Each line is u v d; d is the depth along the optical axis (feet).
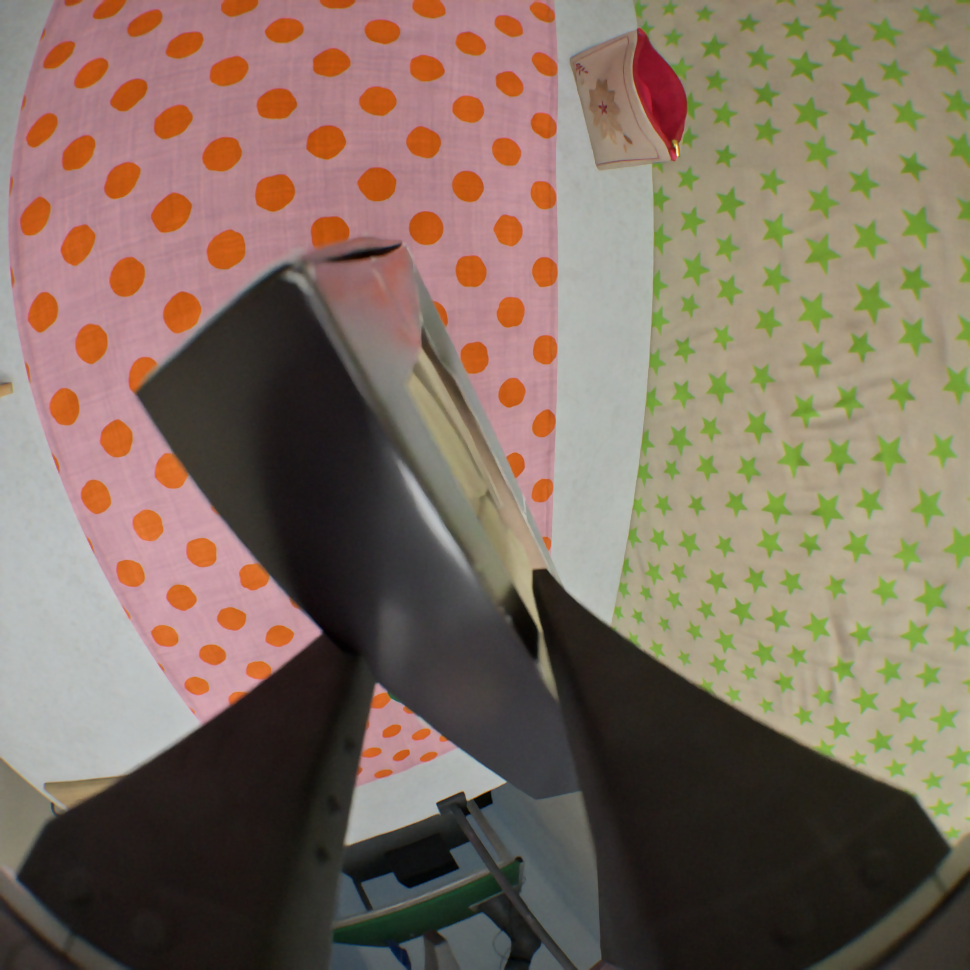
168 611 0.972
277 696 0.186
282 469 0.164
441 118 0.816
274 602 1.148
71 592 0.777
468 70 0.767
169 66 0.407
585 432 1.499
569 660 0.220
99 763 0.943
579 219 1.140
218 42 0.435
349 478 0.169
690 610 1.629
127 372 0.716
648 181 1.189
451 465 0.298
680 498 1.567
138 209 0.569
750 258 1.012
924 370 0.635
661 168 1.142
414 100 0.761
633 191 1.181
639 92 0.718
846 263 0.743
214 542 0.986
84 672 0.850
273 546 0.187
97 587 0.826
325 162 0.748
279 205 0.749
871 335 0.753
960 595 0.600
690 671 1.681
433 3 0.604
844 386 0.876
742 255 1.032
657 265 1.340
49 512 0.687
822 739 1.047
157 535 0.892
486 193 0.974
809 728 1.107
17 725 0.684
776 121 0.702
